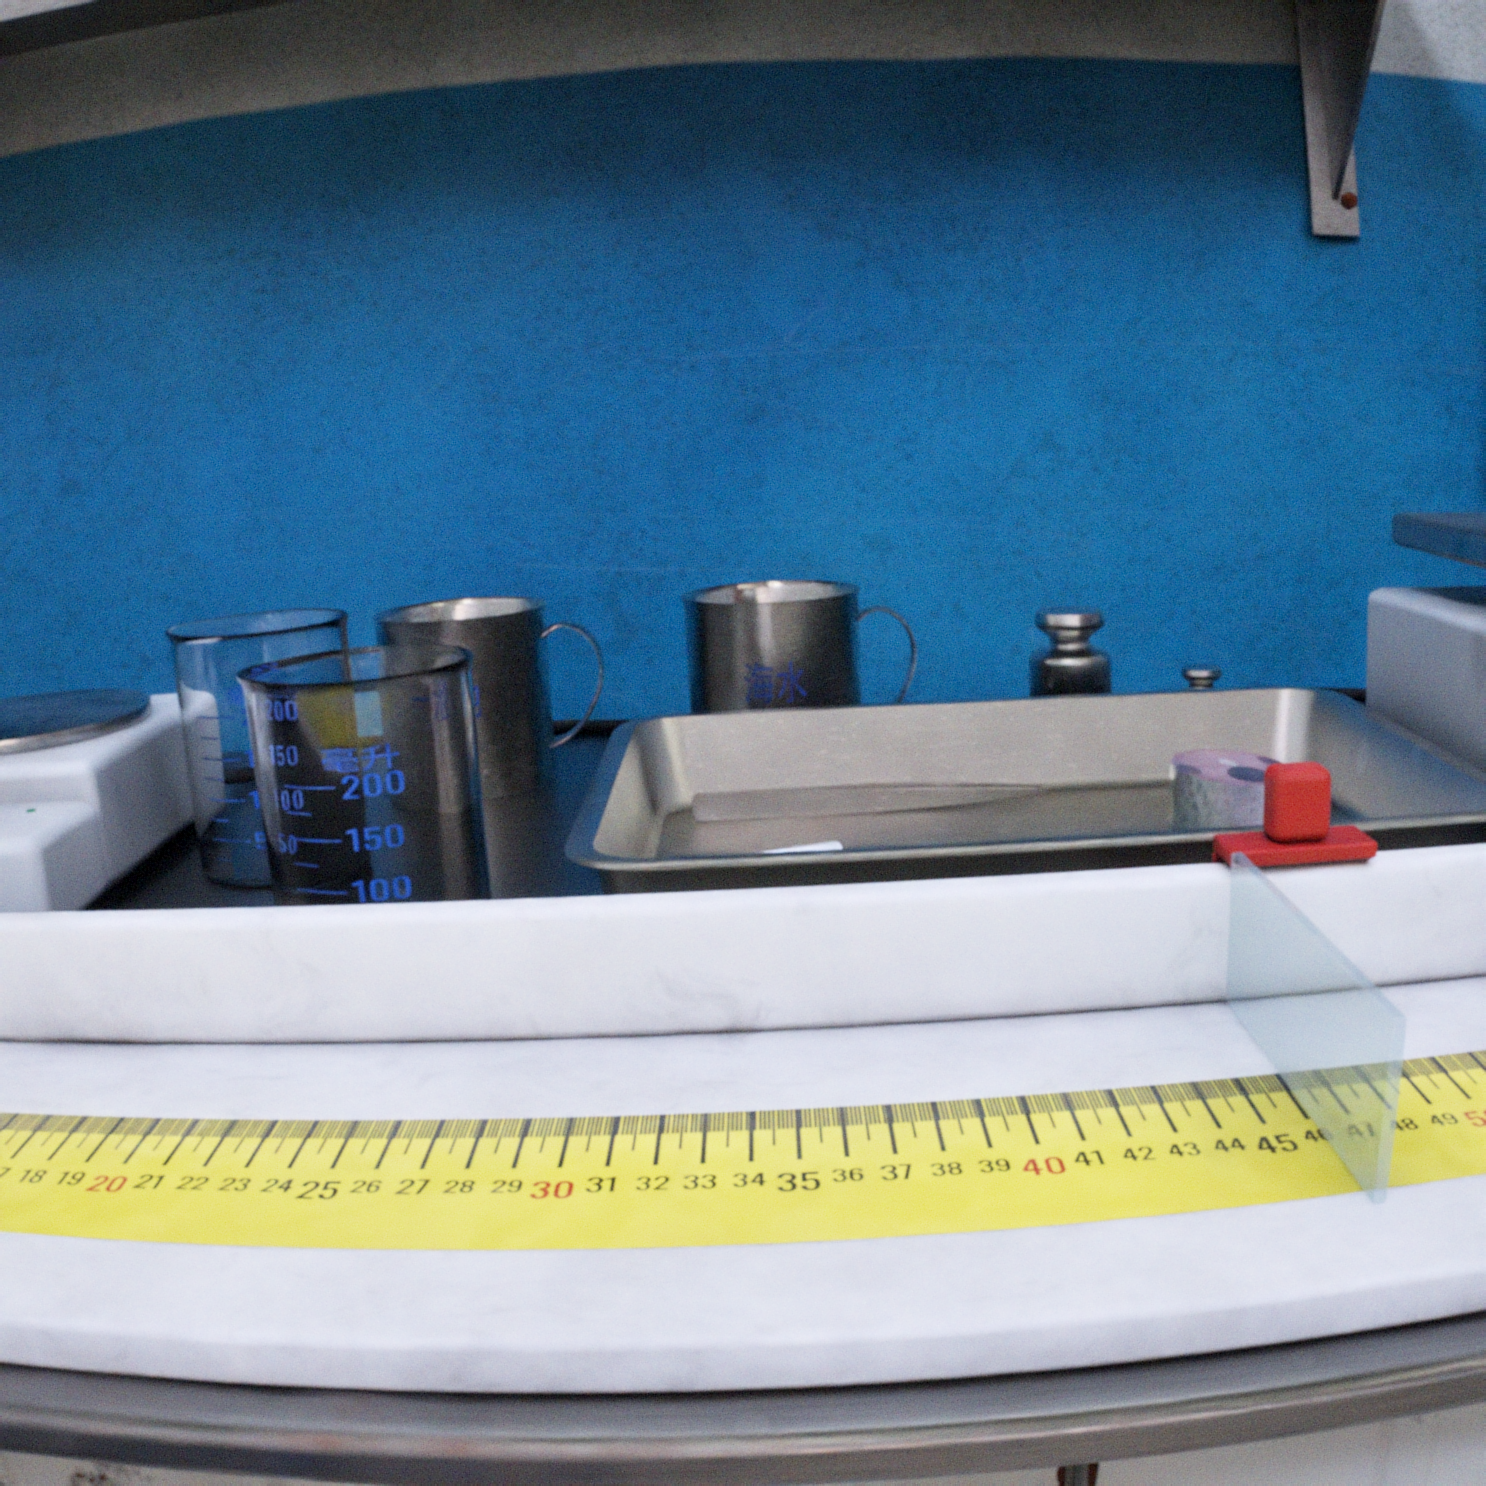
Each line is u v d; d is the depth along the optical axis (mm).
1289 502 831
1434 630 569
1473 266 801
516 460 826
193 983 393
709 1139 338
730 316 810
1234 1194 297
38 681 851
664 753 649
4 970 392
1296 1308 261
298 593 841
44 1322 263
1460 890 388
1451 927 390
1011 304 809
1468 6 766
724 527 835
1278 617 845
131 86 777
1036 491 831
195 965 392
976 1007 394
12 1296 270
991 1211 300
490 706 690
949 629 847
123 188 790
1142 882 388
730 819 628
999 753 651
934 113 786
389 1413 258
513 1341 262
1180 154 790
